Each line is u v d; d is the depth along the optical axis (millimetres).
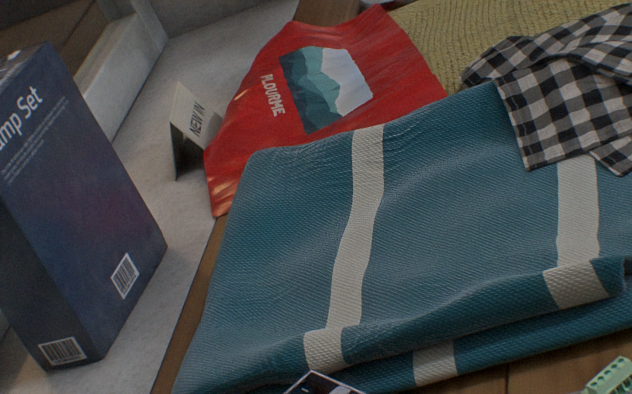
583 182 914
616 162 916
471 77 1122
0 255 983
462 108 1018
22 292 998
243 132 1219
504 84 1006
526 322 787
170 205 1206
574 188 911
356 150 1035
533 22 1187
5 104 982
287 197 1029
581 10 1165
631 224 842
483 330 799
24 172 983
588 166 927
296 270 957
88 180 1051
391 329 797
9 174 968
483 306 779
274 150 1076
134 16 1548
